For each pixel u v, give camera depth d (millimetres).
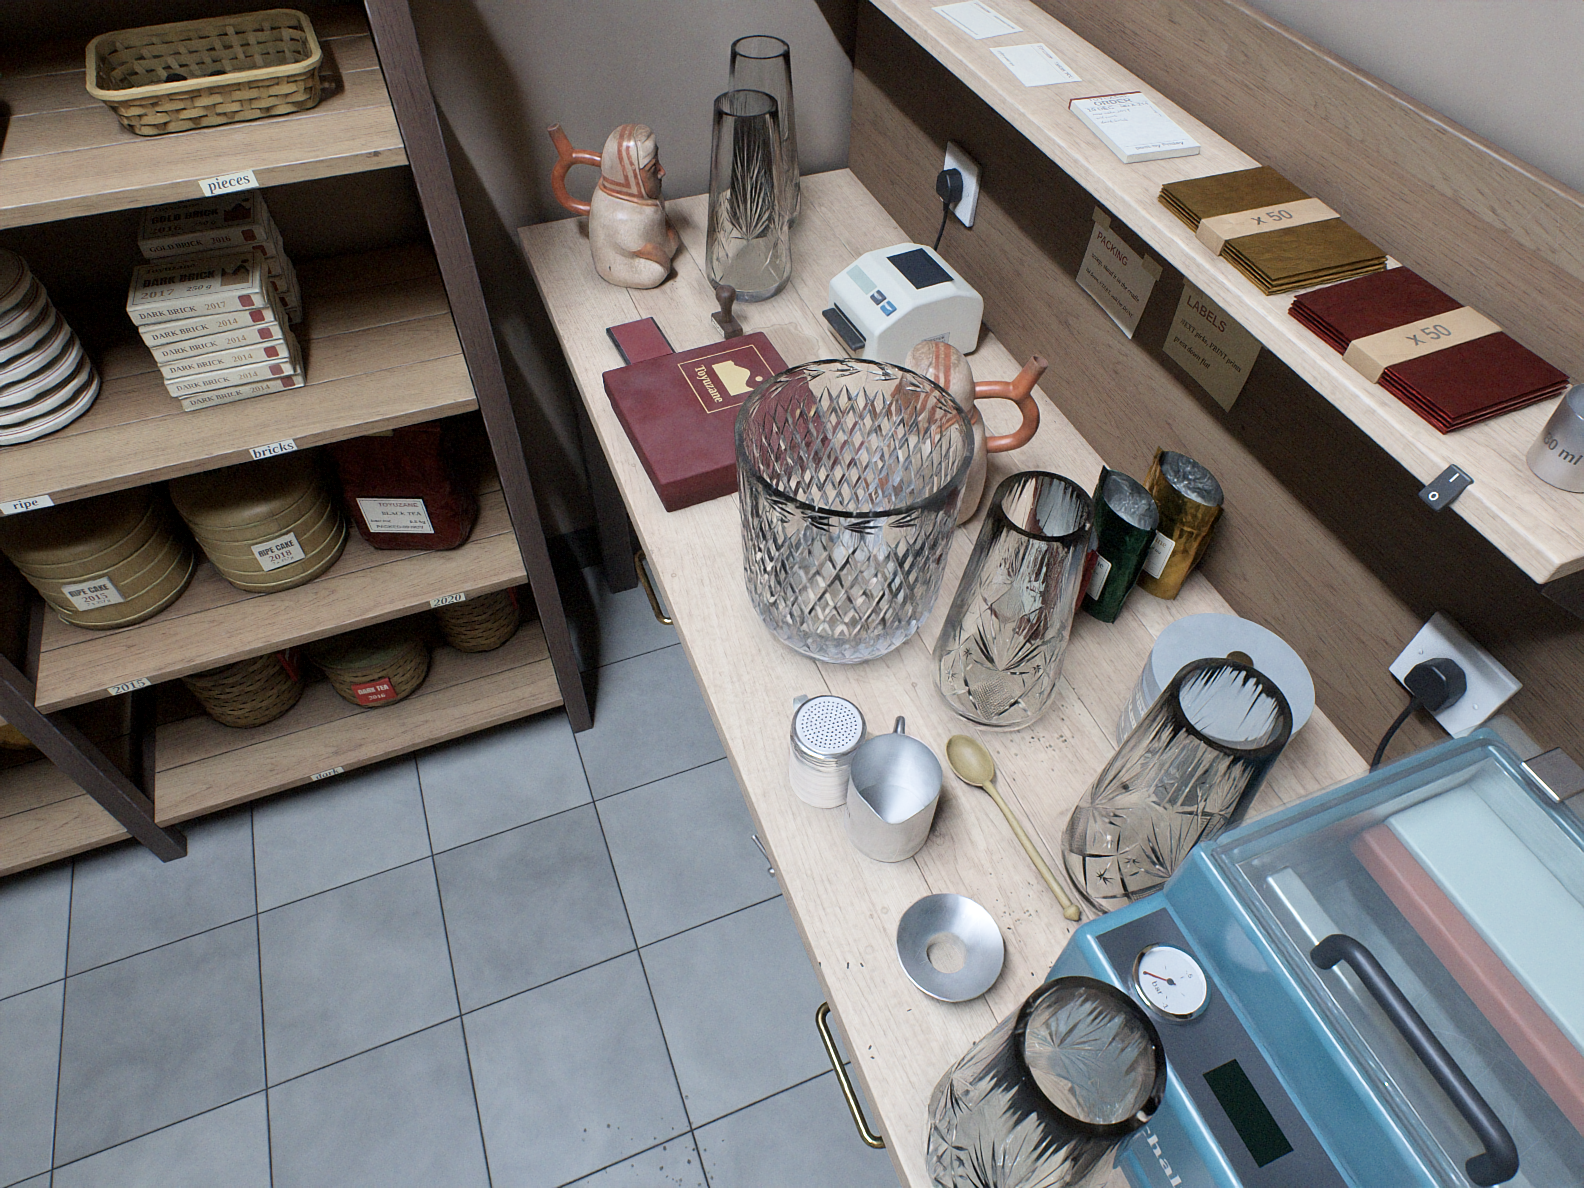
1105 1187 739
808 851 907
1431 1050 521
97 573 1413
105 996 1626
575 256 1535
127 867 1770
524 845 1811
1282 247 778
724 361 1285
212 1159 1479
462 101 1438
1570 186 685
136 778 1883
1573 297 681
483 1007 1629
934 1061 794
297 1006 1622
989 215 1346
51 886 1744
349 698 1821
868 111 1598
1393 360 684
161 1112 1518
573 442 1971
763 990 1653
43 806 1706
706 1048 1593
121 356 1354
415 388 1322
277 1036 1592
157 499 1486
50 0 1185
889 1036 805
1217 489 1018
